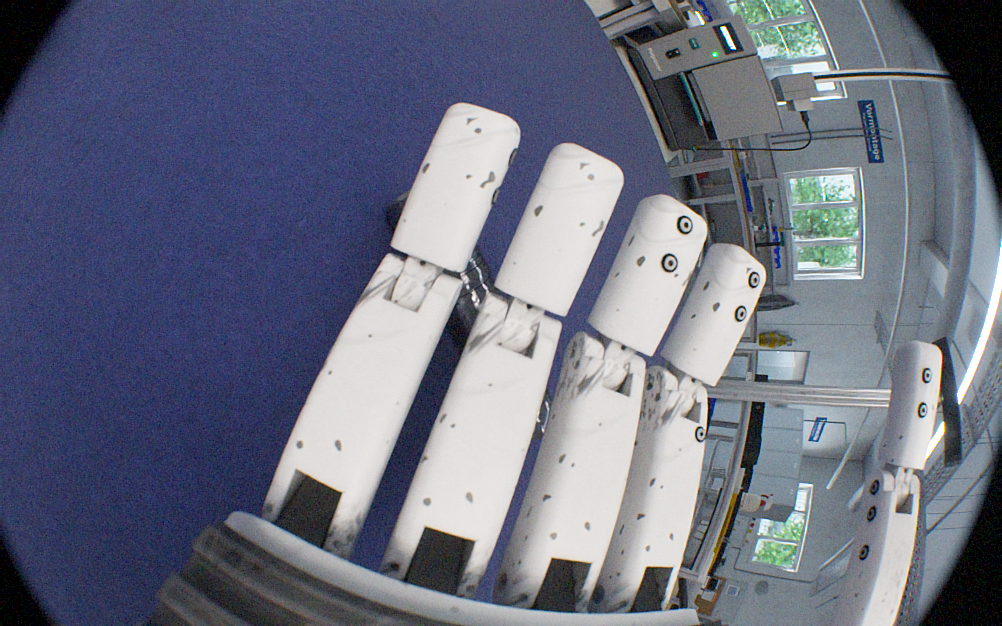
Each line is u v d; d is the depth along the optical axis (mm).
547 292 52
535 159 179
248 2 59
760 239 3584
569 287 52
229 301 80
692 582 572
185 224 67
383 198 116
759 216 3407
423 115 126
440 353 136
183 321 69
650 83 499
